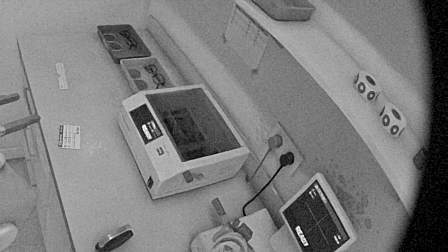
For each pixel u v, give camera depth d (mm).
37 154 1554
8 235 381
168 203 970
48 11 1610
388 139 389
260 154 980
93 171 1064
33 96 1315
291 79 825
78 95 1323
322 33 656
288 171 834
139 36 1568
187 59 1382
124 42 1594
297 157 798
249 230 543
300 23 681
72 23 1675
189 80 1368
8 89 1867
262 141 970
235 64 1087
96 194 1001
